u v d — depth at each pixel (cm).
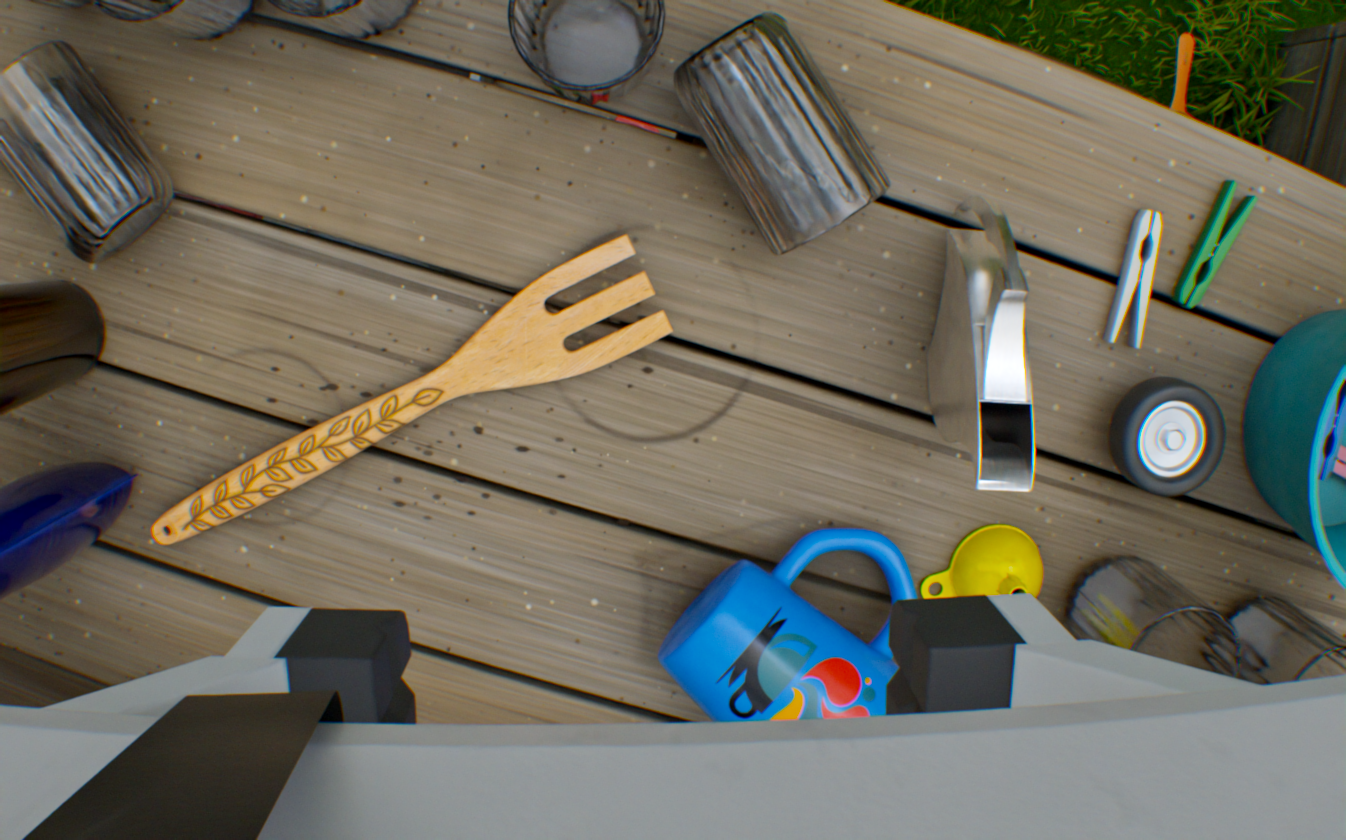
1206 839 5.4
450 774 6.5
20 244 59.6
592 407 61.4
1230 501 62.5
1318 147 121.4
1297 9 134.9
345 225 59.6
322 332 60.6
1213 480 62.3
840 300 60.4
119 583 63.0
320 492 62.1
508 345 59.8
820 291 60.3
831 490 62.3
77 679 63.1
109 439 61.5
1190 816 5.6
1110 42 136.2
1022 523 62.7
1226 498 62.5
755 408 61.5
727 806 6.1
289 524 62.4
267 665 10.3
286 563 62.8
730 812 6.0
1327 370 52.5
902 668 11.8
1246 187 59.4
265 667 10.3
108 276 60.0
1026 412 52.0
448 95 58.4
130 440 61.6
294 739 6.2
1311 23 135.5
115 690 9.4
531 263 60.0
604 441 61.7
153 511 62.3
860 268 60.1
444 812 6.0
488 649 63.7
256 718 6.8
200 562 62.8
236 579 63.0
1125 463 57.7
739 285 60.3
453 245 59.8
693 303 60.4
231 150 58.8
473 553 62.8
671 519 62.5
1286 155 128.6
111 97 58.2
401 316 60.5
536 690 64.2
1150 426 58.0
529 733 7.1
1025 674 10.4
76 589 63.1
